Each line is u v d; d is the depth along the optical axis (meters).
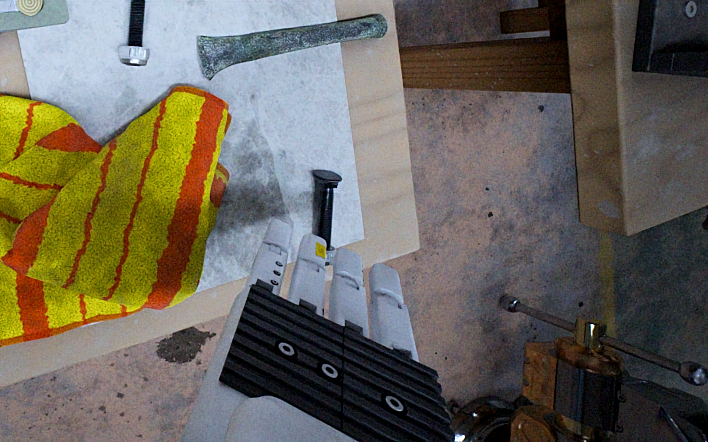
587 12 0.464
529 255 1.571
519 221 1.548
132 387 1.261
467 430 1.494
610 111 0.462
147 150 0.316
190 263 0.300
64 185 0.309
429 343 1.496
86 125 0.327
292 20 0.359
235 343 0.161
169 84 0.339
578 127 0.492
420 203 1.444
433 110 1.429
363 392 0.153
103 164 0.304
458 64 0.745
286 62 0.360
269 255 0.240
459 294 1.510
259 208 0.364
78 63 0.323
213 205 0.332
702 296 1.811
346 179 0.381
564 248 1.607
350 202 0.384
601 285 1.666
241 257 0.364
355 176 0.383
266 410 0.088
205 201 0.314
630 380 1.219
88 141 0.315
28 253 0.274
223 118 0.331
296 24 0.360
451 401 1.527
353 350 0.173
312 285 0.224
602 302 1.674
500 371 1.580
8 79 0.314
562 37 0.613
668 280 1.752
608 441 1.259
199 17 0.341
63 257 0.280
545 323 1.613
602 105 0.468
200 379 1.308
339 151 0.378
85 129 0.327
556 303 1.618
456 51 0.744
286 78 0.361
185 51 0.340
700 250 1.785
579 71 0.481
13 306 0.312
